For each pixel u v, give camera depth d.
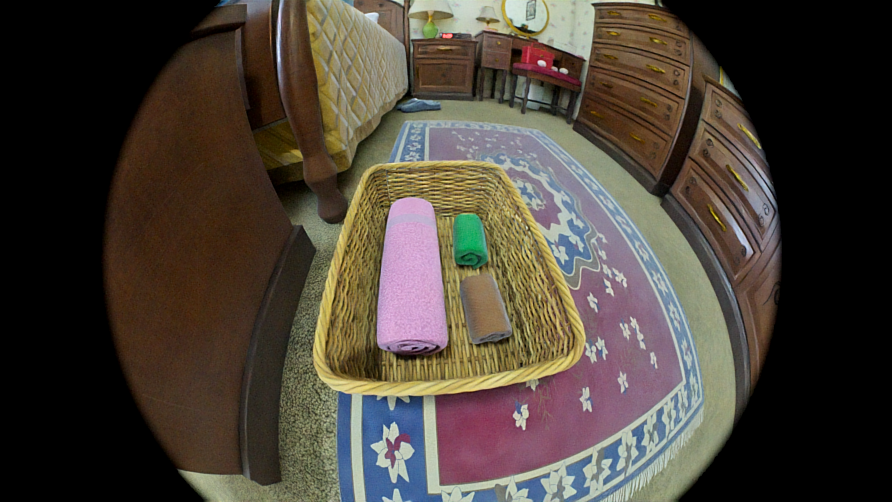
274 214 0.265
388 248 0.284
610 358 0.251
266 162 0.366
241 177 0.179
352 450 0.175
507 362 0.258
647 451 0.113
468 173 0.374
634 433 0.152
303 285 0.335
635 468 0.100
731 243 0.214
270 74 0.172
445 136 0.800
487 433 0.201
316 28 0.173
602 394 0.214
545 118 1.366
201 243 0.123
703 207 0.360
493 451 0.183
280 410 0.194
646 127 0.579
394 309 0.221
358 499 0.124
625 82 0.572
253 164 0.197
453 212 0.434
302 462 0.148
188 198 0.096
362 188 0.300
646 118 0.552
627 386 0.212
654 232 0.484
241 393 0.143
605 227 0.461
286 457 0.145
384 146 0.740
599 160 0.839
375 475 0.155
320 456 0.163
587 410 0.203
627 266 0.376
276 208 0.268
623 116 0.717
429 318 0.219
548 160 0.705
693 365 0.186
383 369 0.250
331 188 0.383
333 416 0.207
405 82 1.363
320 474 0.142
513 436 0.195
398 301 0.226
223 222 0.157
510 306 0.314
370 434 0.194
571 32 1.019
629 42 0.338
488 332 0.234
